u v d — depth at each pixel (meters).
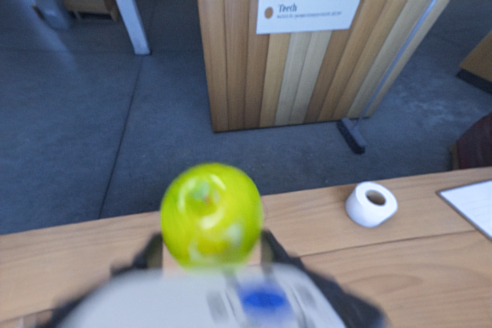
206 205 0.155
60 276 0.416
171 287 0.089
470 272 0.445
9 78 2.289
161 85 2.358
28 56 2.602
